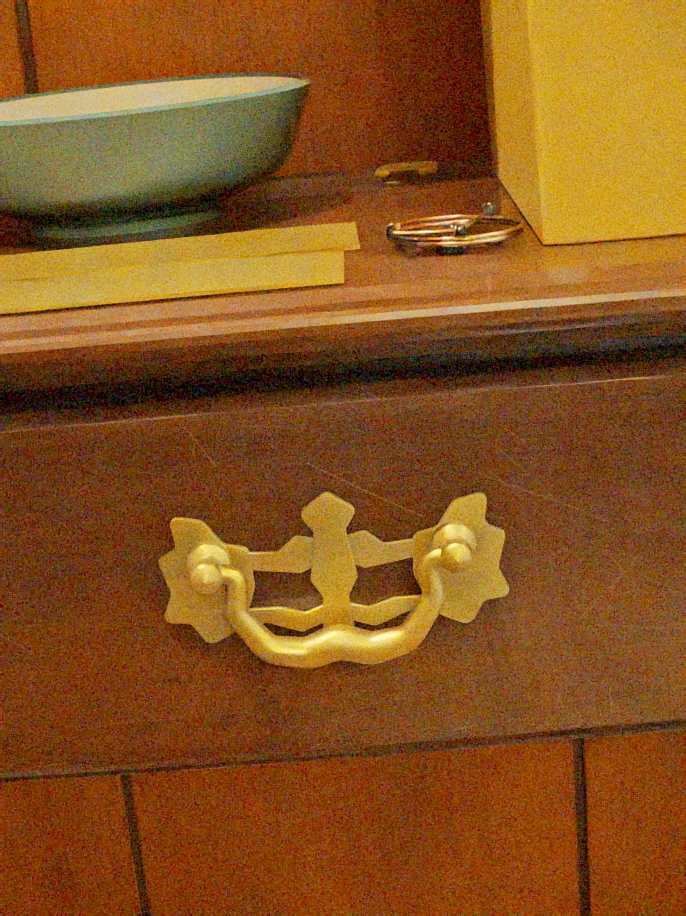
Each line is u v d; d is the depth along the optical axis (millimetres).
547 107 471
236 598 464
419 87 680
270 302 449
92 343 444
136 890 783
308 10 672
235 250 510
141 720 490
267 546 475
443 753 762
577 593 479
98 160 537
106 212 556
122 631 483
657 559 476
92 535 475
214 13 672
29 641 484
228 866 778
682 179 476
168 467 469
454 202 575
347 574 475
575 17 464
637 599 479
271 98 555
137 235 568
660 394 463
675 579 478
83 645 484
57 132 531
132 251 526
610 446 467
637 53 466
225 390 472
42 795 769
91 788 768
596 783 766
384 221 549
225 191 567
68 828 773
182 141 540
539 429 466
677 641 483
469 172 643
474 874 779
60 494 471
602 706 489
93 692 488
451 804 769
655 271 445
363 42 675
